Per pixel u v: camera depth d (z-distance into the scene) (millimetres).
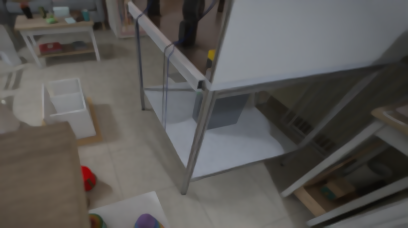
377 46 704
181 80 2284
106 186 1376
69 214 98
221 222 1240
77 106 1679
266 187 1424
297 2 472
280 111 1992
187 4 671
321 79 778
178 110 1582
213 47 788
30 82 2210
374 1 542
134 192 1354
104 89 2178
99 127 1770
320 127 1186
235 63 561
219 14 1100
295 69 663
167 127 1442
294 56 613
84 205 113
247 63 575
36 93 2075
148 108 1983
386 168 1270
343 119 1496
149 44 3056
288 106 1898
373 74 900
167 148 1635
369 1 537
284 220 1265
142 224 378
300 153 1659
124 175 1442
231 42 503
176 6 1175
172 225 1215
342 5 519
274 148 1345
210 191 1383
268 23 493
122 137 1698
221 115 1354
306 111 1747
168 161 1545
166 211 1273
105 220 562
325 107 1536
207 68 666
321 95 1591
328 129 1619
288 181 1466
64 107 1643
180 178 1445
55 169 116
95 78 2324
